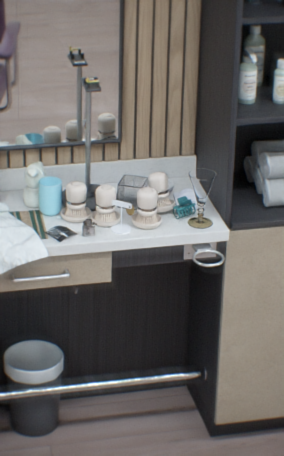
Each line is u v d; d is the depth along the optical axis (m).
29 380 4.146
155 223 3.826
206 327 4.202
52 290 4.260
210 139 3.977
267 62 4.079
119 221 3.880
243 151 4.197
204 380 4.280
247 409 4.195
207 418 4.301
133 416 4.379
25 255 3.691
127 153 4.099
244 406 4.187
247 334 4.066
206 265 3.762
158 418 4.372
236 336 4.060
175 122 4.090
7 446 4.213
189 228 3.850
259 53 3.958
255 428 4.312
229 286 3.973
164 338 4.442
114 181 4.120
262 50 3.959
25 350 4.301
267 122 3.791
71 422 4.340
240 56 4.049
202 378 4.304
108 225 3.834
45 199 3.862
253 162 4.090
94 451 4.201
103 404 4.438
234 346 4.075
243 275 3.967
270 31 4.035
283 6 3.738
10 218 3.854
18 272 3.763
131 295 4.337
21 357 4.304
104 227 3.843
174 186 4.109
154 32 3.947
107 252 3.801
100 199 3.814
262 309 4.038
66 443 4.236
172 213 3.937
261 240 3.928
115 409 4.413
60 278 3.759
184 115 4.087
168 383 4.528
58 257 3.771
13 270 3.756
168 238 3.809
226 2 3.696
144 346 4.437
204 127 4.033
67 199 3.851
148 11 3.909
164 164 4.134
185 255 3.884
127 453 4.195
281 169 3.963
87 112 3.902
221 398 4.151
